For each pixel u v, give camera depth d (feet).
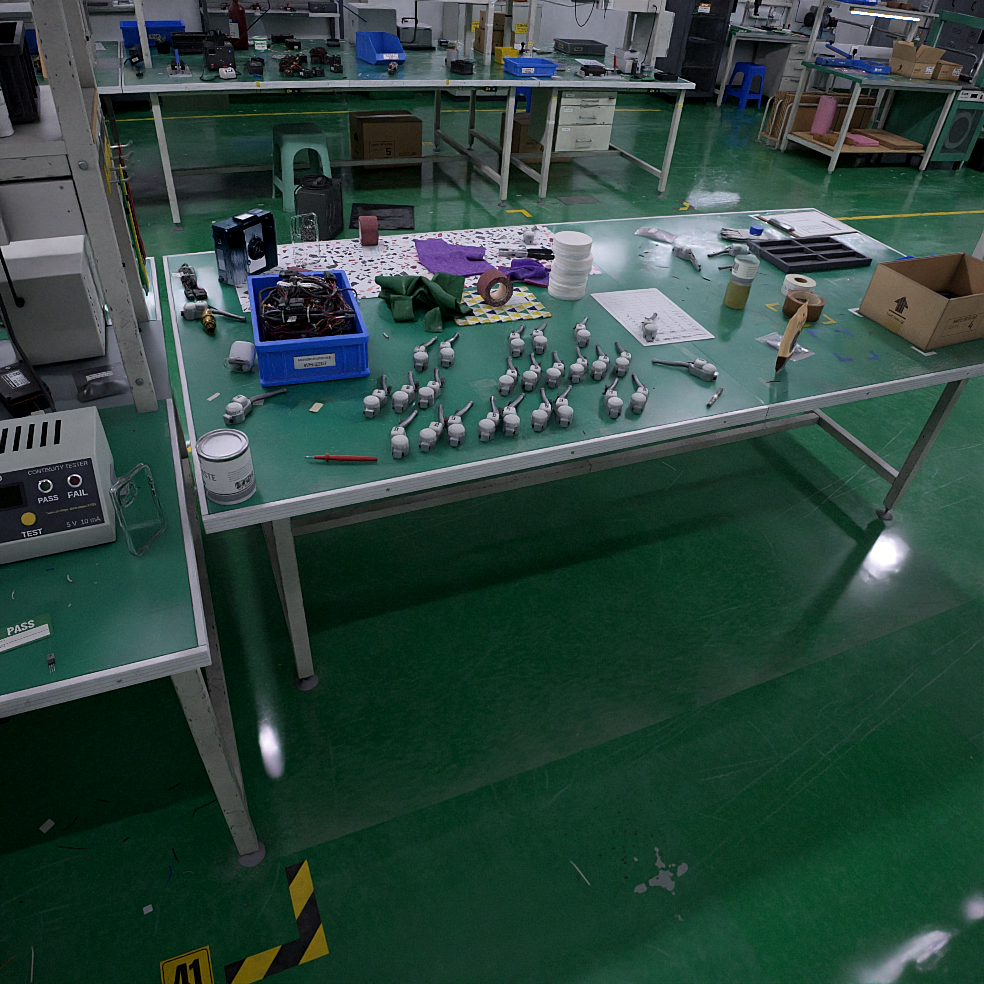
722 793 5.666
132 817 5.137
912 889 5.153
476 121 21.954
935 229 17.630
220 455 3.778
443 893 4.931
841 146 20.297
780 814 5.557
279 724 5.833
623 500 8.386
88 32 12.145
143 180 15.693
